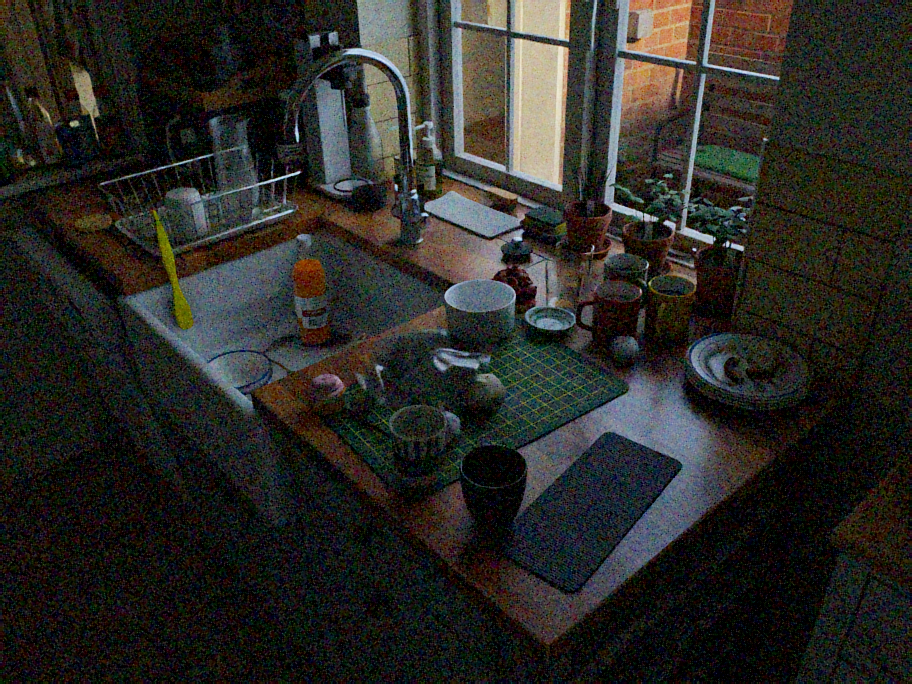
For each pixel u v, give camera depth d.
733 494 1.094
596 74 1.720
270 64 2.103
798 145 1.206
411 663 1.325
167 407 1.747
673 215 1.497
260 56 2.351
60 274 1.883
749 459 1.150
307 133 2.077
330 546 1.425
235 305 1.927
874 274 1.184
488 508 0.995
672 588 1.179
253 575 1.911
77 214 2.037
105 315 1.757
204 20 2.342
